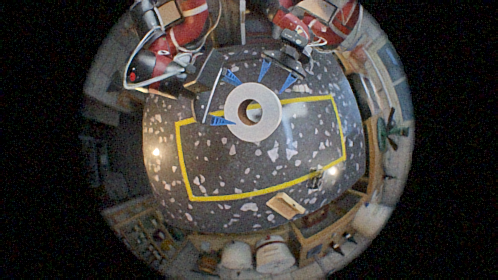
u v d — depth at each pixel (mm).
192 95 219
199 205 554
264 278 287
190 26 292
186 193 565
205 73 141
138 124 1466
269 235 772
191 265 417
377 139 516
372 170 523
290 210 534
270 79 674
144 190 1263
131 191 1220
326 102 655
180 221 520
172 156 600
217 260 536
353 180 557
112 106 638
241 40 953
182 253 617
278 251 488
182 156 601
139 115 1309
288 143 614
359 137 614
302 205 551
